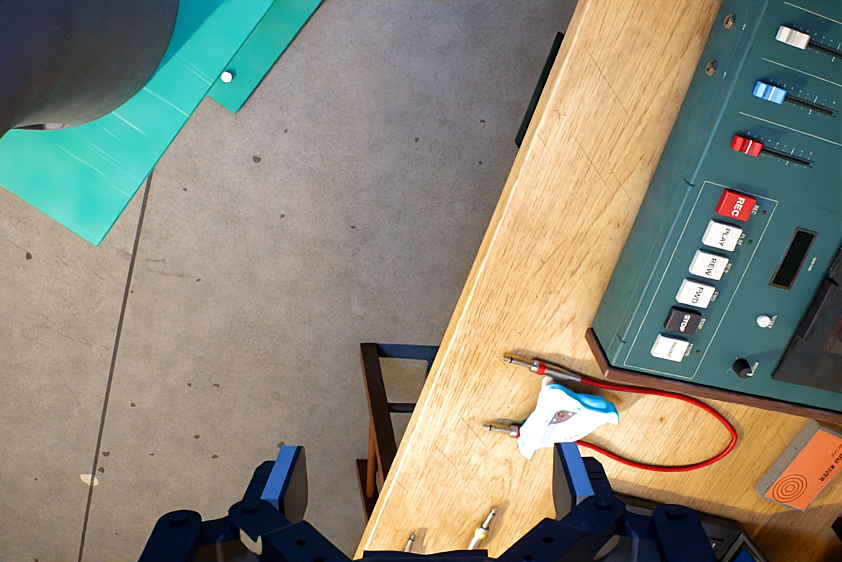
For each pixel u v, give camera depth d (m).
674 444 0.870
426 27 1.389
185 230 1.525
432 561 0.195
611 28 0.665
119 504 1.812
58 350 1.622
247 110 1.432
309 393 1.709
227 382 1.683
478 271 0.762
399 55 1.408
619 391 0.832
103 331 1.609
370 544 0.903
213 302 1.597
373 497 1.663
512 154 1.504
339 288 1.603
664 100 0.696
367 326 1.646
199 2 0.621
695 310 0.698
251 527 0.209
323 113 1.444
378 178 1.507
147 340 1.625
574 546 0.191
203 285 1.579
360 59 1.406
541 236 0.747
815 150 0.639
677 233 0.664
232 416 1.722
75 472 1.763
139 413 1.703
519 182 0.722
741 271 0.684
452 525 0.899
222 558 0.213
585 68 0.679
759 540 0.950
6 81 0.422
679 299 0.685
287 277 1.584
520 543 0.192
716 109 0.626
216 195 1.499
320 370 1.685
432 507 0.885
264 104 1.429
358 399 1.724
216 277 1.574
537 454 0.861
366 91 1.432
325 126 1.455
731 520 0.930
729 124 0.624
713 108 0.632
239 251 1.553
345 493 1.838
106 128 0.660
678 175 0.668
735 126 0.625
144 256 1.543
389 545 0.906
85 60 0.522
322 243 1.557
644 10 0.660
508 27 1.398
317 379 1.695
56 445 1.727
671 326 0.696
